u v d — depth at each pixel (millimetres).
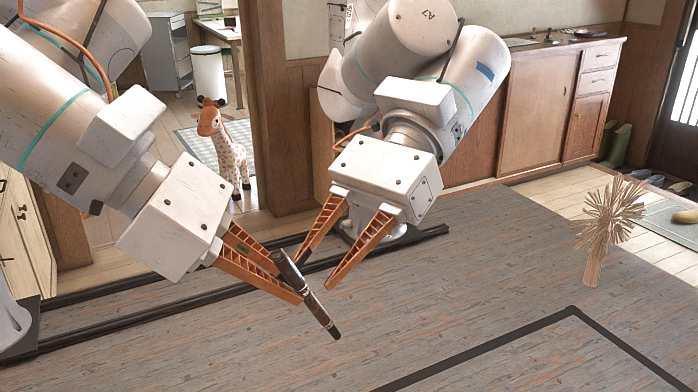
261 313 1028
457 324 987
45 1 511
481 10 3232
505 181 3368
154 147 4289
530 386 847
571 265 1159
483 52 653
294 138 2976
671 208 3138
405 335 962
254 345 946
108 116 418
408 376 871
